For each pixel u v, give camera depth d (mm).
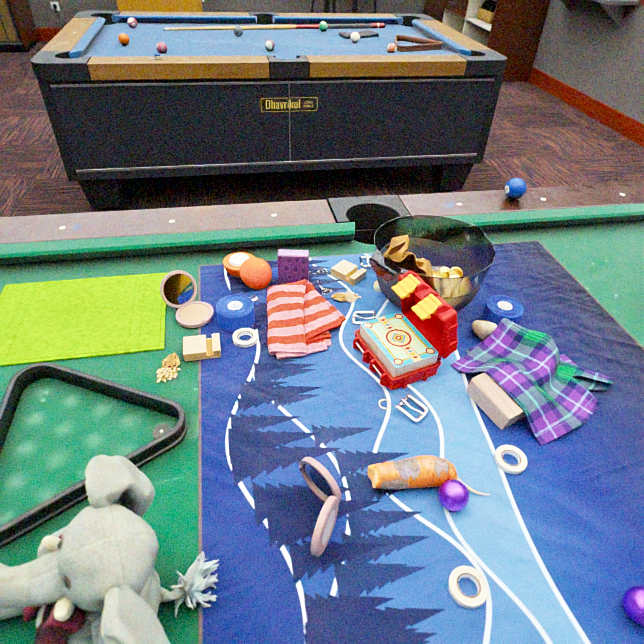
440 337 905
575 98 4689
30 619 526
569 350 965
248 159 2711
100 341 931
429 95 2676
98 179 2626
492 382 835
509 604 609
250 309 964
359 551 651
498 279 1141
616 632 589
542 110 4614
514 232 1312
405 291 858
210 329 973
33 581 456
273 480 726
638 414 848
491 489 728
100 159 2563
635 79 4004
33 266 1113
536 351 904
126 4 4543
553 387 878
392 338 890
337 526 676
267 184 3210
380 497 712
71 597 454
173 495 703
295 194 3116
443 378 895
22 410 807
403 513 694
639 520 699
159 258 1157
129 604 438
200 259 1160
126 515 493
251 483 721
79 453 750
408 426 810
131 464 548
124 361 900
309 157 2770
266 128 2623
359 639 574
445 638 578
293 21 3347
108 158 2568
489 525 686
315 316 976
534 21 4992
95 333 947
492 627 588
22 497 693
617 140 4077
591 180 3448
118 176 2636
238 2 6066
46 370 849
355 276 1096
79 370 879
